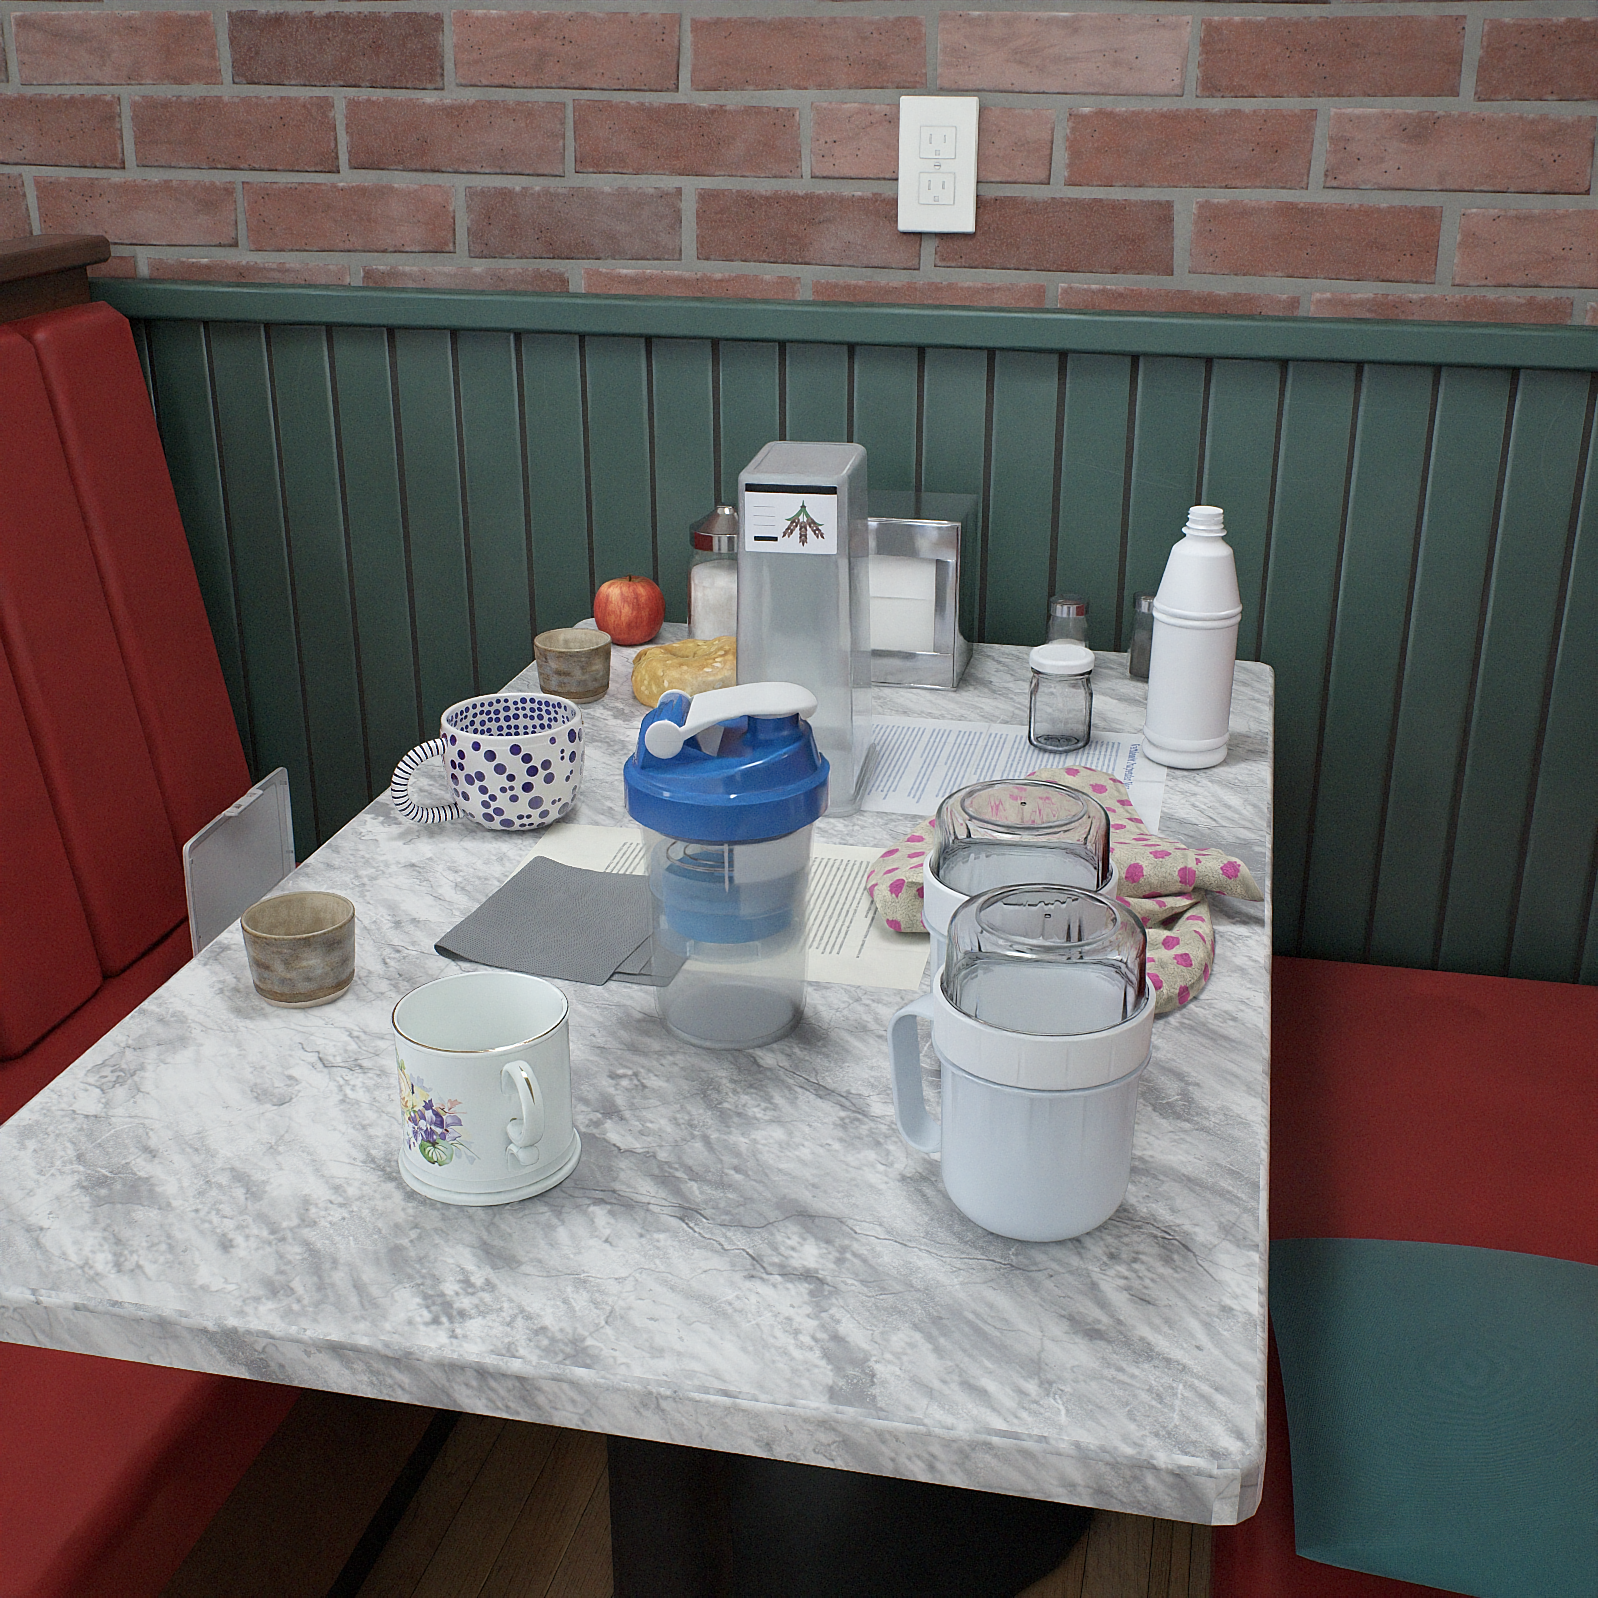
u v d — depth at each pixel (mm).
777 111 1765
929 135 1736
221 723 2013
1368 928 1916
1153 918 1231
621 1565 1185
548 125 1812
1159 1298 905
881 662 1712
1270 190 1702
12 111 1919
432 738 2060
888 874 1266
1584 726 1798
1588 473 1717
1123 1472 810
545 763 1380
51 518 1763
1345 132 1669
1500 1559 1087
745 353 1838
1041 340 1752
